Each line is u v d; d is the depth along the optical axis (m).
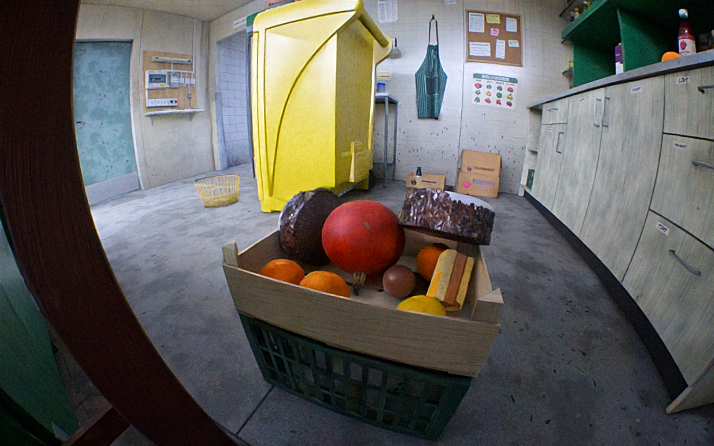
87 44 1.165
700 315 0.190
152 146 2.429
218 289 0.782
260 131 1.345
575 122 1.001
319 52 1.096
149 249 1.022
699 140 0.216
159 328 0.566
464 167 2.031
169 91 2.430
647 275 0.442
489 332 0.238
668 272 0.347
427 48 1.947
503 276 0.878
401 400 0.329
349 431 0.378
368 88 1.663
